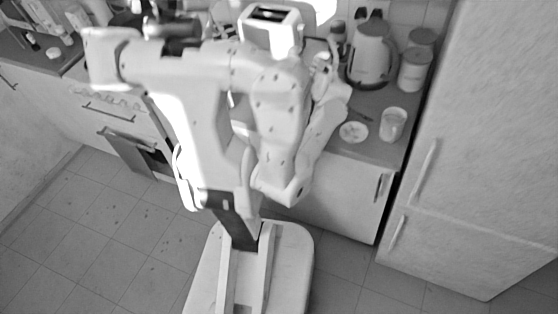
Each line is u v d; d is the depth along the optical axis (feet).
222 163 2.958
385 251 5.485
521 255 4.041
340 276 6.067
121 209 7.364
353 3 4.467
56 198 7.718
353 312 5.702
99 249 6.865
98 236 7.039
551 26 2.074
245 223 3.878
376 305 5.728
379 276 5.996
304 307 4.705
